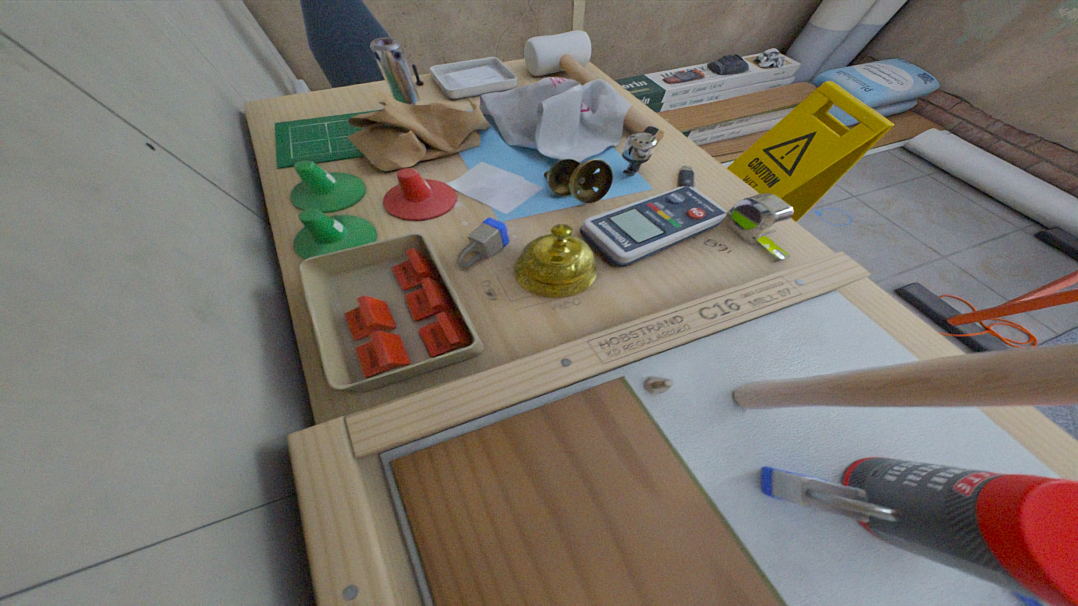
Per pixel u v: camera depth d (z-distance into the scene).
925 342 0.313
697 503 0.220
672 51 1.647
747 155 1.178
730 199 0.408
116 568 0.130
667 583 0.199
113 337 0.172
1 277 0.142
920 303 1.196
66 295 0.161
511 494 0.220
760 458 0.241
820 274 0.286
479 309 0.323
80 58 0.250
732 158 1.626
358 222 0.369
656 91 1.553
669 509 0.218
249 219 0.365
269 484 0.215
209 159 0.350
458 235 0.370
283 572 0.193
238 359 0.245
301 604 0.194
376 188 0.406
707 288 0.340
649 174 0.429
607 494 0.221
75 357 0.152
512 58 1.411
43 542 0.116
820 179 1.120
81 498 0.130
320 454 0.208
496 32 1.296
